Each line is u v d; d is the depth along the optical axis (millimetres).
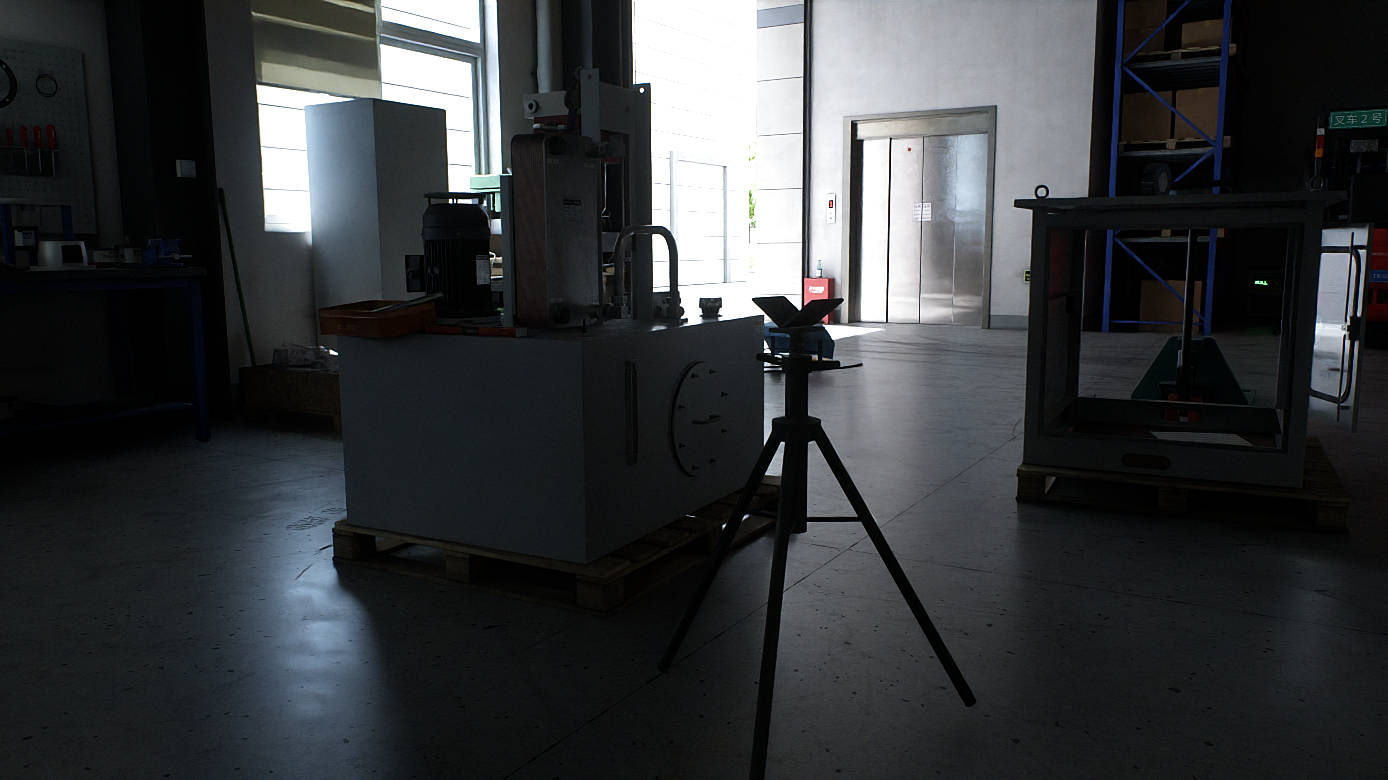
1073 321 4639
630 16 8905
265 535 3324
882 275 12215
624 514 2764
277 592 2770
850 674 2217
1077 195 10778
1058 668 2242
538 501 2661
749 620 2542
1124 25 10453
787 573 2905
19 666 2287
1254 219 3326
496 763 1843
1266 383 6801
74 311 5092
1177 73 10998
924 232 11915
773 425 1864
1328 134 12315
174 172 5332
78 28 5020
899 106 11650
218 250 5422
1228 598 2679
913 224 11971
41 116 4878
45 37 4893
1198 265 13213
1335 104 12242
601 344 2614
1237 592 2724
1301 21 12317
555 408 2597
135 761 1858
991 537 3252
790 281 12570
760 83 12456
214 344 5540
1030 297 3687
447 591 2770
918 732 1951
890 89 11680
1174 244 13328
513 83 7766
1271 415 4355
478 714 2038
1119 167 12371
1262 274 12485
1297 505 3626
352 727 1985
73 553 3139
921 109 11523
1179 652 2326
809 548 3145
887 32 11617
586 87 2958
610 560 2645
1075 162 10748
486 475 2734
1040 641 2396
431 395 2792
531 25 7900
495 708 2064
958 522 3430
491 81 7664
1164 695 2105
